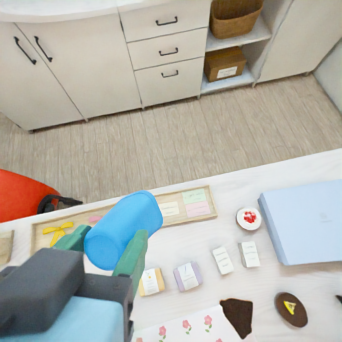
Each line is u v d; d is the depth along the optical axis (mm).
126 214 237
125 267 167
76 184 1582
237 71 1758
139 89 1574
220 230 606
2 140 1785
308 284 543
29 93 1407
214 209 620
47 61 1237
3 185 912
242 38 1455
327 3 1351
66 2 1063
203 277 561
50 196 1069
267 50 1527
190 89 1687
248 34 1467
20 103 1466
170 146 1669
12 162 1693
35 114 1583
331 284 543
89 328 110
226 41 1452
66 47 1187
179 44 1315
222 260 545
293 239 527
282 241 527
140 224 243
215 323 519
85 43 1187
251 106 1778
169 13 1139
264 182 657
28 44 1146
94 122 1807
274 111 1744
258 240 590
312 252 513
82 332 109
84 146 1715
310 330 512
